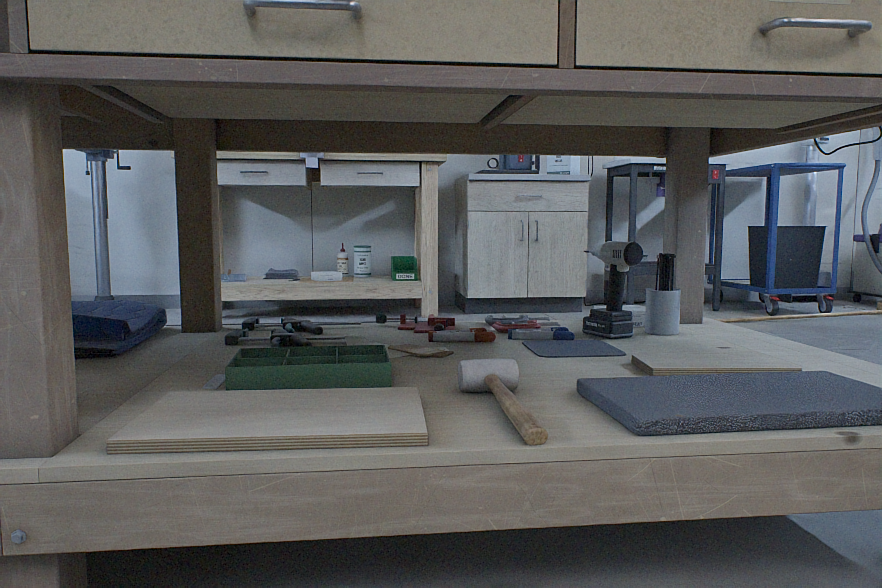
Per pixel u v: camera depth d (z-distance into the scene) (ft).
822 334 10.703
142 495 2.703
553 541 3.735
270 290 12.175
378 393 3.558
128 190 13.523
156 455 2.782
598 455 2.913
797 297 15.429
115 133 5.932
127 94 3.549
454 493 2.855
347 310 13.603
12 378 2.718
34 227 2.669
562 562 3.504
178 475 2.712
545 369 4.422
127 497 2.697
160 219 13.653
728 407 3.218
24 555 2.796
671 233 6.432
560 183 12.768
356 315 12.867
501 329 5.855
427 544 3.699
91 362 4.634
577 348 5.100
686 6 2.754
